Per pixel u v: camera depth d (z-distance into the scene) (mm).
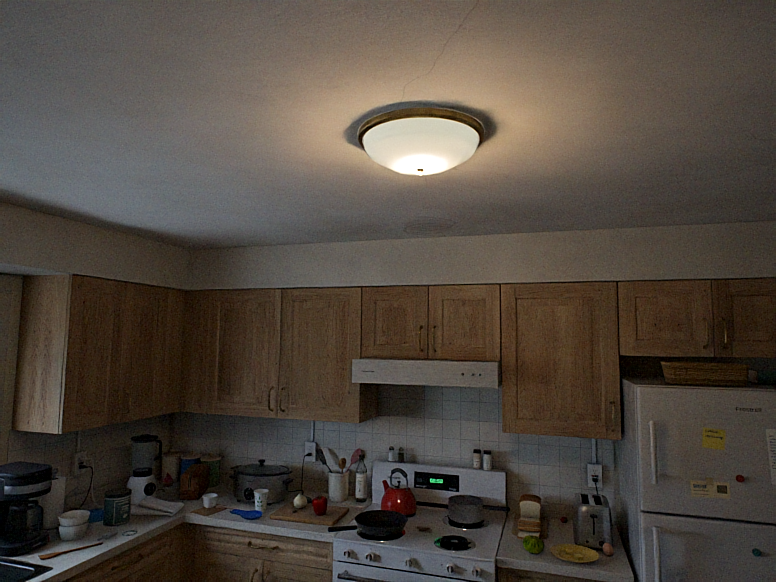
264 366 3100
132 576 2505
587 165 1662
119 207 2273
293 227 2635
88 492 2831
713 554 1961
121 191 2024
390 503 2801
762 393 1962
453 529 2631
